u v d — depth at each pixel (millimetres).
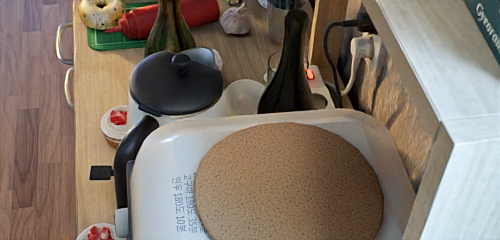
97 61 1225
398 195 655
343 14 1167
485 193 404
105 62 1224
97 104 1149
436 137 389
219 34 1296
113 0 1280
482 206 413
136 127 833
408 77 415
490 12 421
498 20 411
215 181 638
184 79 873
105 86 1181
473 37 432
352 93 1239
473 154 376
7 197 2055
